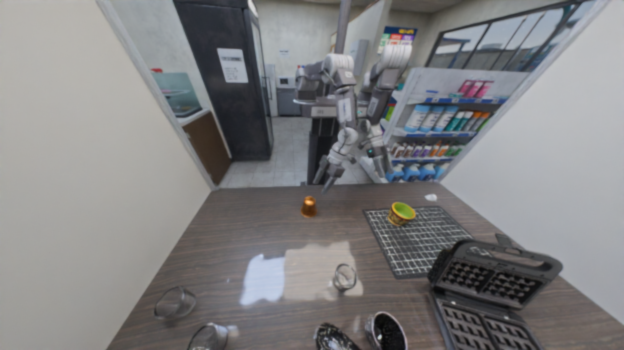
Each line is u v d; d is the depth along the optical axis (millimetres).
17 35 238
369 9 1991
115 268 359
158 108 485
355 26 2414
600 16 423
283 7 3327
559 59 489
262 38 3633
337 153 510
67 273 284
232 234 580
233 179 1917
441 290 419
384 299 430
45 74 264
